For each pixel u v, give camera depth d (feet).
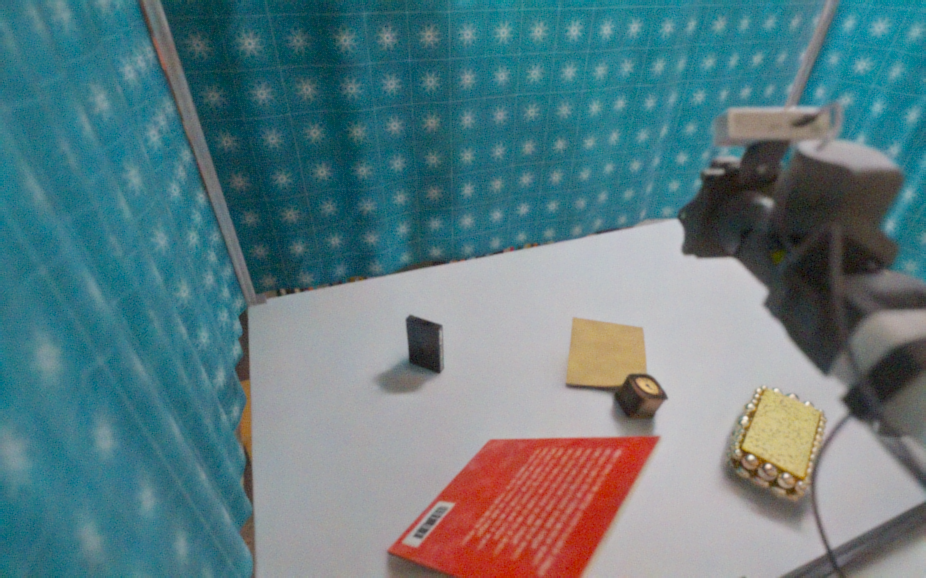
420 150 3.378
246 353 7.347
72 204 1.192
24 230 0.949
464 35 3.028
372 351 3.057
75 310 1.073
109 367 1.176
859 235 1.064
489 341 3.150
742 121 1.302
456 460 2.405
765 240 1.282
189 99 2.583
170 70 2.481
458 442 2.494
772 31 3.865
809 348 1.105
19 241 0.940
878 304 0.980
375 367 2.939
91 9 1.771
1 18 1.019
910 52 3.491
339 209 3.403
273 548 2.039
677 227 4.519
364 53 2.858
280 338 3.149
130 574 1.055
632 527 2.133
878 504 2.238
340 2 2.663
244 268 3.241
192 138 2.692
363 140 3.125
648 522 2.153
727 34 3.731
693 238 1.556
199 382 1.947
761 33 3.858
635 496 2.256
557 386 2.828
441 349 2.804
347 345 3.101
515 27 3.143
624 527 2.132
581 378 2.845
